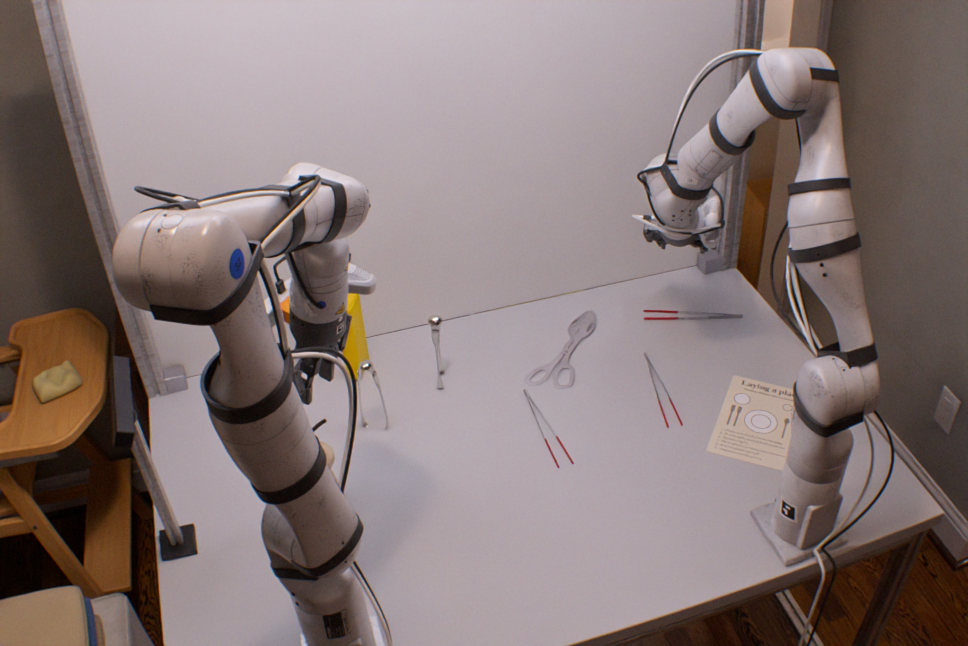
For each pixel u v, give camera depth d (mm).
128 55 1385
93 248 2137
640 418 1649
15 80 1840
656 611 1327
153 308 774
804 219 1203
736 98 1254
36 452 1708
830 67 1189
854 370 1212
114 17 1341
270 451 910
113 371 1278
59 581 2357
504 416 1666
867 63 2268
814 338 1331
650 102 1737
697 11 1650
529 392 1714
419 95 1589
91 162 1427
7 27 1767
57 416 1784
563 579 1382
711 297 1920
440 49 1551
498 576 1391
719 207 1613
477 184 1730
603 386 1719
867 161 2376
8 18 1757
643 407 1671
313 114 1549
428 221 1744
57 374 1837
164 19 1371
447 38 1543
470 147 1680
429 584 1383
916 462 2422
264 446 902
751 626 2204
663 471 1547
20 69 1830
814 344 1338
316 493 988
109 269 1548
